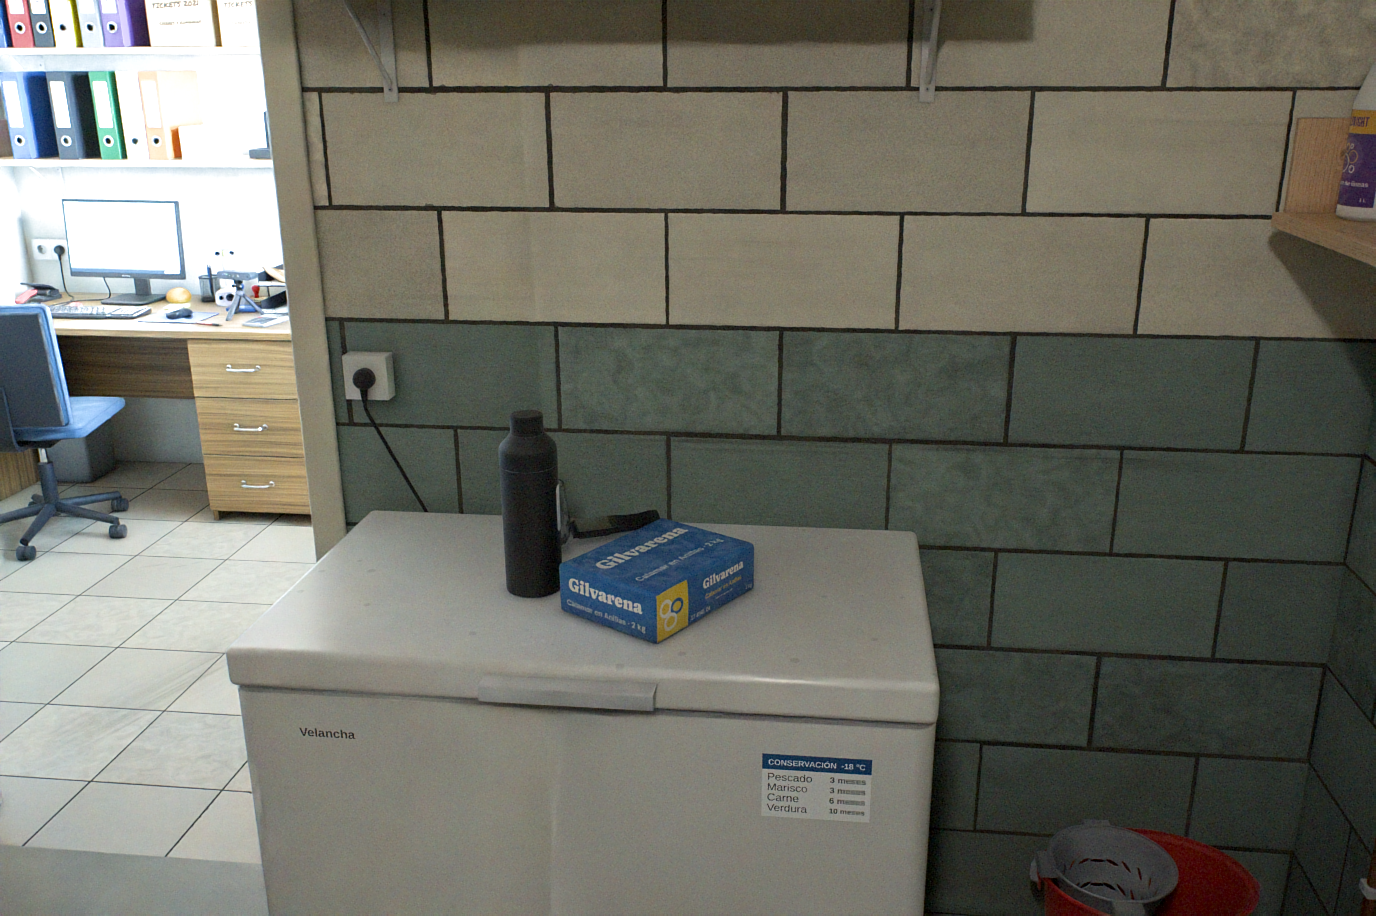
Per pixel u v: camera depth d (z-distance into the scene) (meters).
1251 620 2.180
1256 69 1.895
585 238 2.102
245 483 4.483
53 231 4.976
